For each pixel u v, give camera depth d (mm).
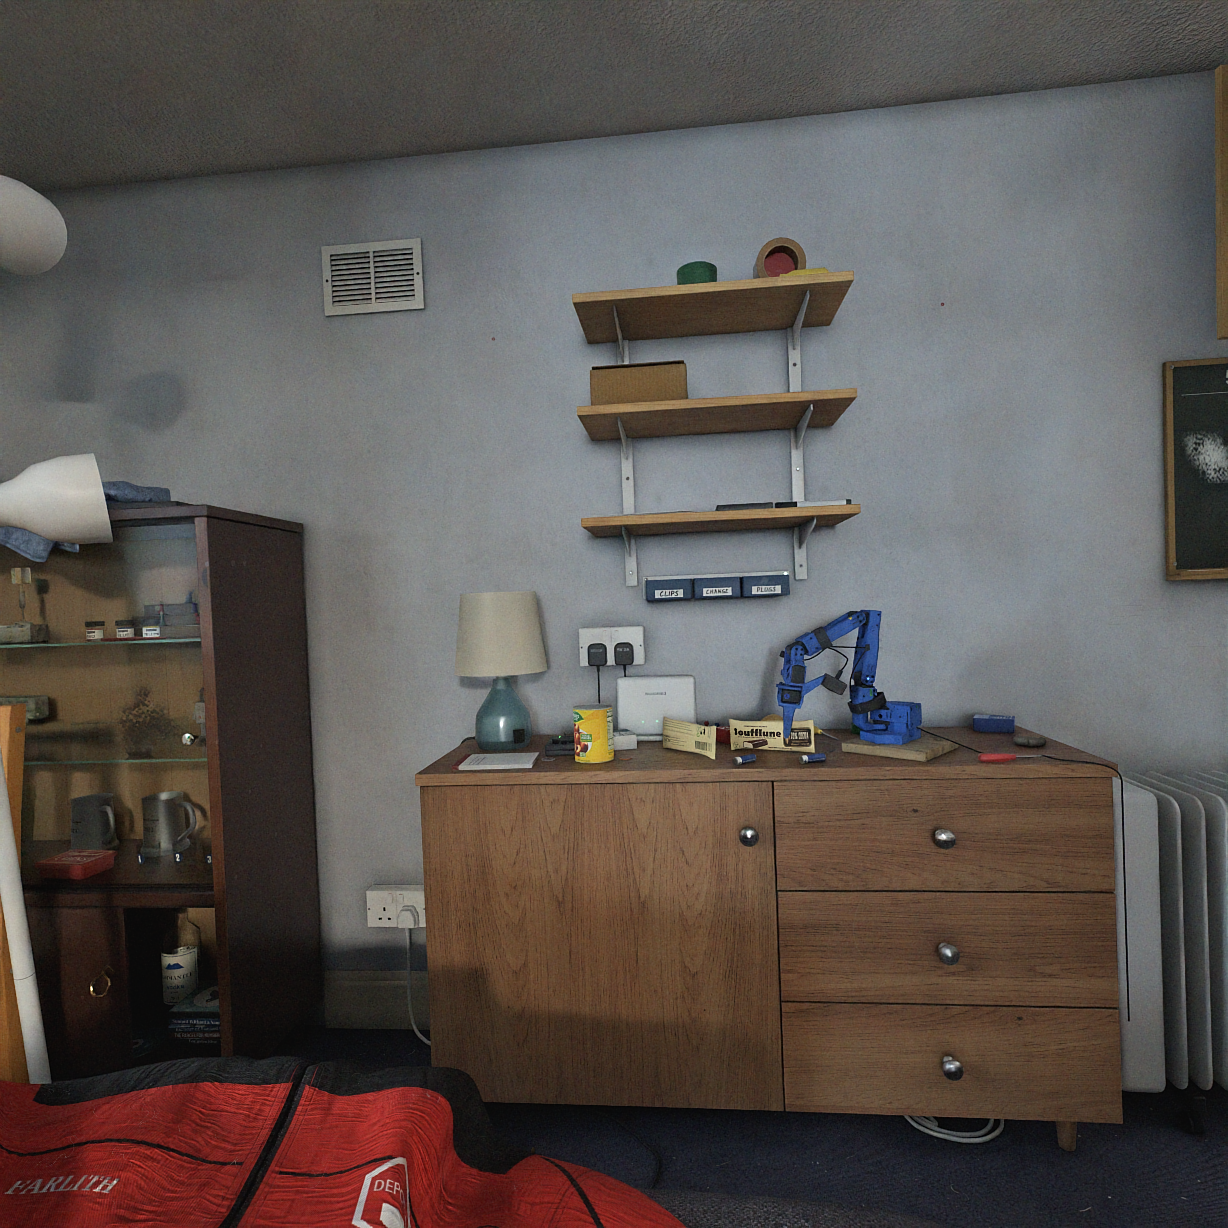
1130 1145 1334
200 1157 561
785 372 1659
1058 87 1585
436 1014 1374
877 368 1640
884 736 1377
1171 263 1575
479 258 1720
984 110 1603
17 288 1835
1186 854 1372
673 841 1321
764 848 1306
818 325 1640
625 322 1577
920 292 1626
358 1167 538
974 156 1607
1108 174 1582
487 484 1734
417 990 1774
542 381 1714
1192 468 1571
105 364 1819
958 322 1620
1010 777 1255
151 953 1819
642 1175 1302
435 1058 1377
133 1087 656
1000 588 1627
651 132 1673
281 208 1764
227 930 1436
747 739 1439
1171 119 1568
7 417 1848
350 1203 499
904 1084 1294
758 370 1665
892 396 1638
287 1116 624
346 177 1746
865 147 1629
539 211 1703
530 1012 1356
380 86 1497
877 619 1405
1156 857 1344
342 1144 575
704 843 1316
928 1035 1287
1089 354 1596
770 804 1303
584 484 1711
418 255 1727
